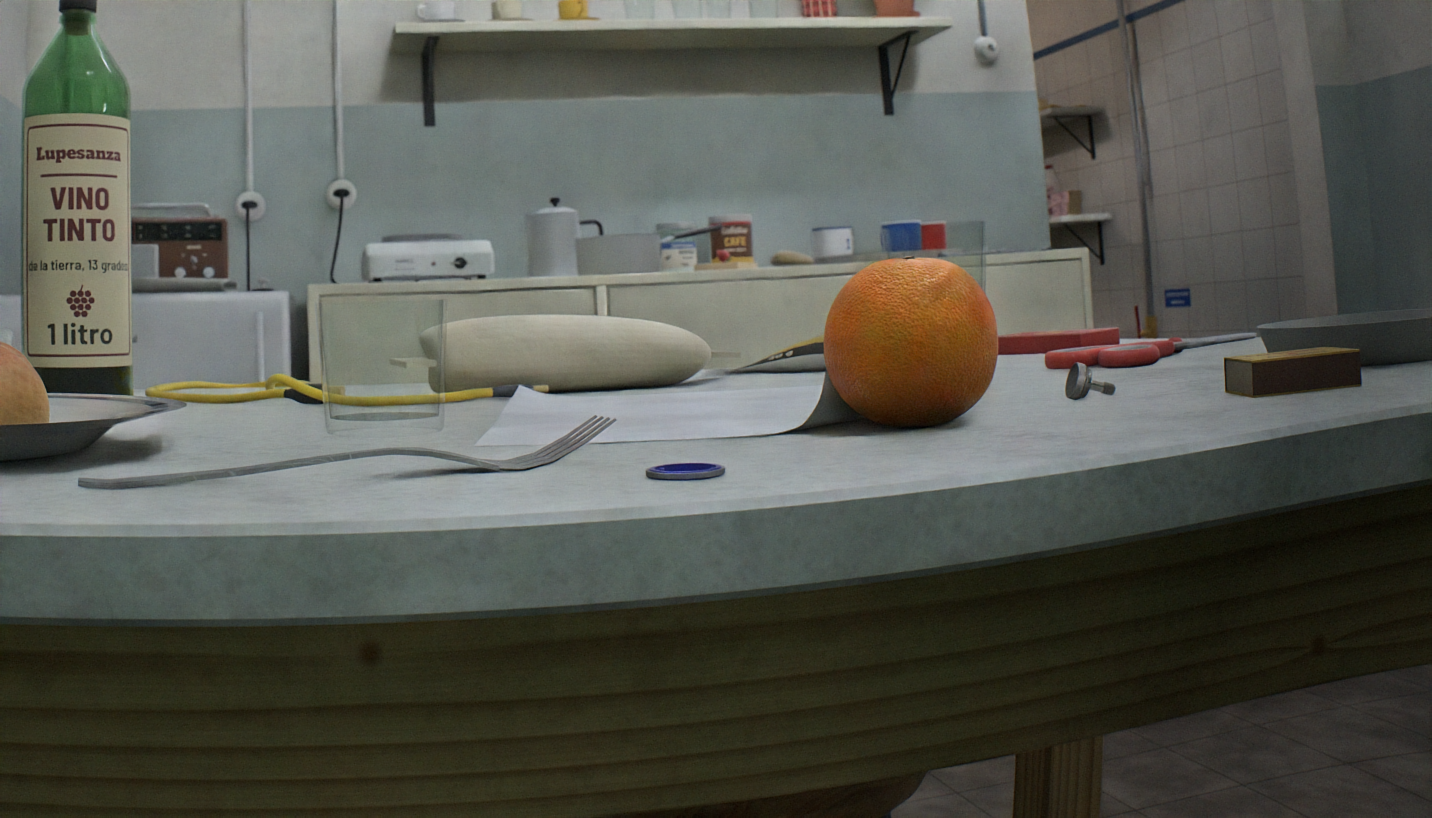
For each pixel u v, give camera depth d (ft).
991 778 5.565
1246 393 1.495
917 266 1.602
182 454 1.723
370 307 6.667
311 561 1.115
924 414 1.566
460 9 8.880
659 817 2.503
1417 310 1.822
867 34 8.531
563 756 1.206
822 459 1.375
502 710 1.213
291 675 1.213
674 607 1.236
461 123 8.743
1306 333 1.728
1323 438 1.160
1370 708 5.475
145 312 6.396
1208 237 11.195
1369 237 8.847
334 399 2.588
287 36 8.806
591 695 1.218
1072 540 1.136
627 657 1.226
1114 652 1.236
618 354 2.734
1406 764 4.801
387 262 7.020
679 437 1.705
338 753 1.200
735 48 8.904
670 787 1.203
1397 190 8.559
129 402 1.952
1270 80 10.205
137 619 1.100
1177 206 11.739
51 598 1.100
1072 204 13.091
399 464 1.560
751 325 6.715
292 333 7.202
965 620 1.240
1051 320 6.771
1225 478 1.150
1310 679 1.233
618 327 2.772
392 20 8.850
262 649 1.216
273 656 1.216
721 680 1.224
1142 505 1.144
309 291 6.670
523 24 8.198
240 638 1.218
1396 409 1.176
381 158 8.684
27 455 1.606
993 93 8.919
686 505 1.141
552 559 1.122
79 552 1.108
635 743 1.210
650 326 2.794
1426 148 8.232
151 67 8.738
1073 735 1.218
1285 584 1.252
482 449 1.699
